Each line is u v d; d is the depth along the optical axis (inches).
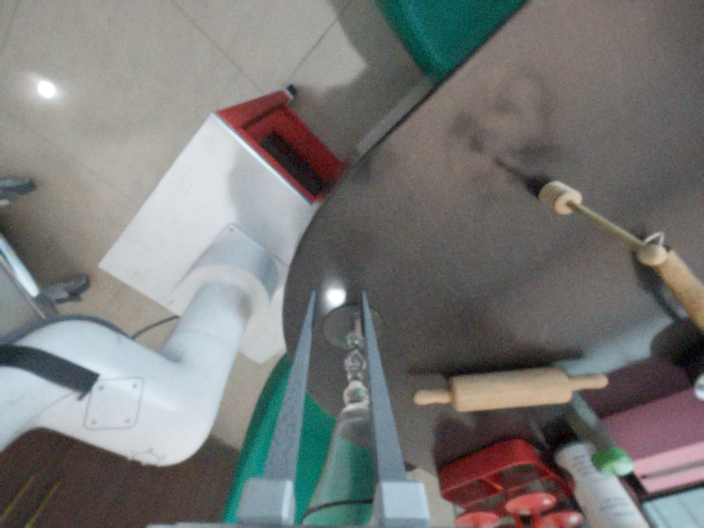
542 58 8.46
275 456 4.20
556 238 11.52
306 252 11.89
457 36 17.49
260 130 28.93
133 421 9.54
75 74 33.91
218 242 18.05
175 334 12.84
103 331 10.19
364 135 37.28
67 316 10.52
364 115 36.07
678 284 11.33
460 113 9.21
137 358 10.28
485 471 18.93
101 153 38.53
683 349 14.81
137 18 31.24
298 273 12.43
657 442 15.97
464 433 19.00
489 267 12.24
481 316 13.68
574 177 10.26
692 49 8.34
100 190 41.16
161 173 39.88
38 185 40.81
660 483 17.42
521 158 9.92
